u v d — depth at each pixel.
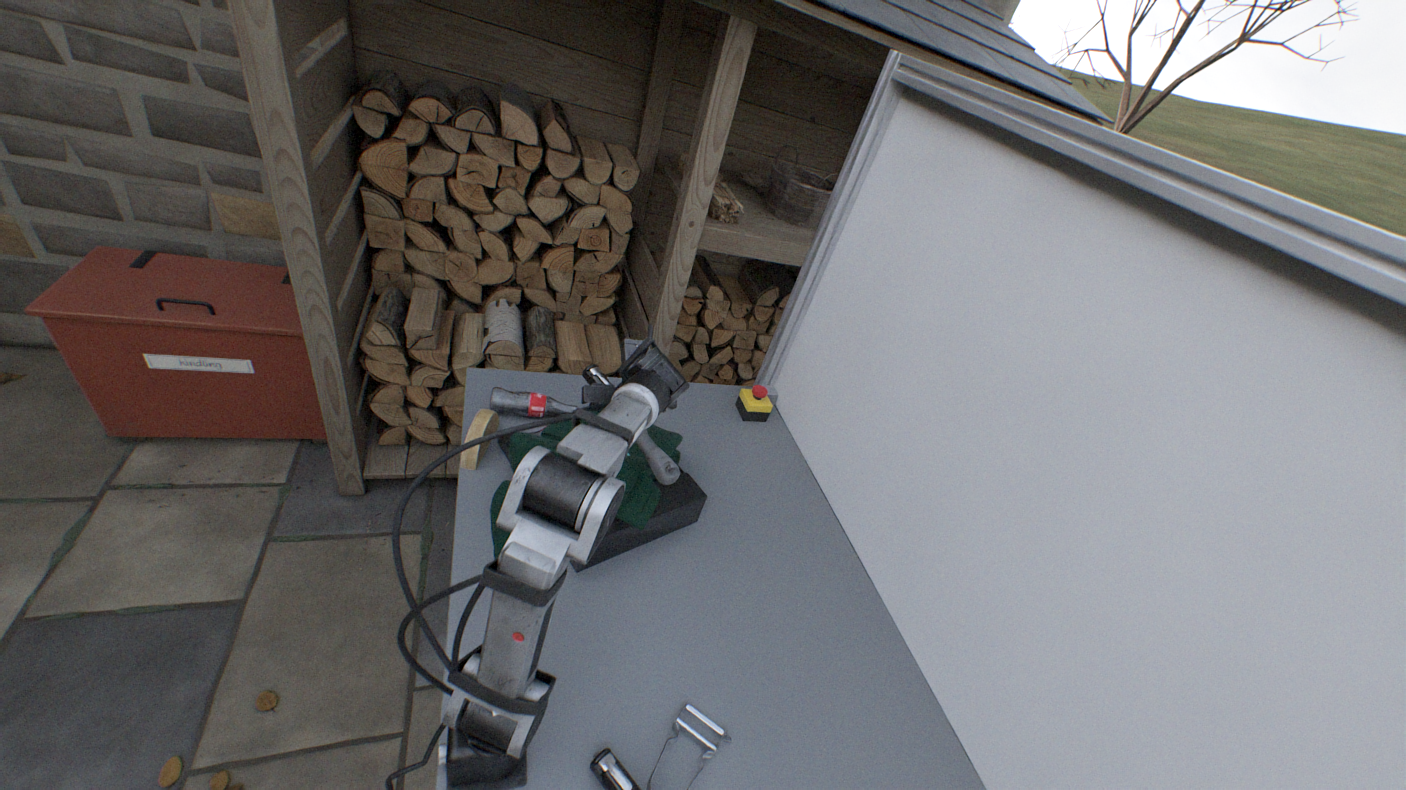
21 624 1.263
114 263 1.561
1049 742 0.730
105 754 1.140
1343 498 0.484
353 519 1.703
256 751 1.215
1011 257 0.799
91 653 1.260
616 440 0.542
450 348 1.765
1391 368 0.460
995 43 1.436
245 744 1.218
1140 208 0.641
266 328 1.546
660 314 1.636
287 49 1.031
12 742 1.113
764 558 1.034
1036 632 0.750
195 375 1.589
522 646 0.510
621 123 1.853
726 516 1.088
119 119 1.519
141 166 1.601
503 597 0.486
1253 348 0.543
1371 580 0.468
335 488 1.767
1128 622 0.643
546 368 1.794
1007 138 0.810
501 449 1.045
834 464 1.195
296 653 1.383
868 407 1.093
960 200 0.889
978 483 0.844
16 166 1.523
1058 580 0.723
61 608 1.308
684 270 1.559
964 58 1.191
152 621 1.342
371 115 1.430
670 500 0.969
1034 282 0.764
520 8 1.572
